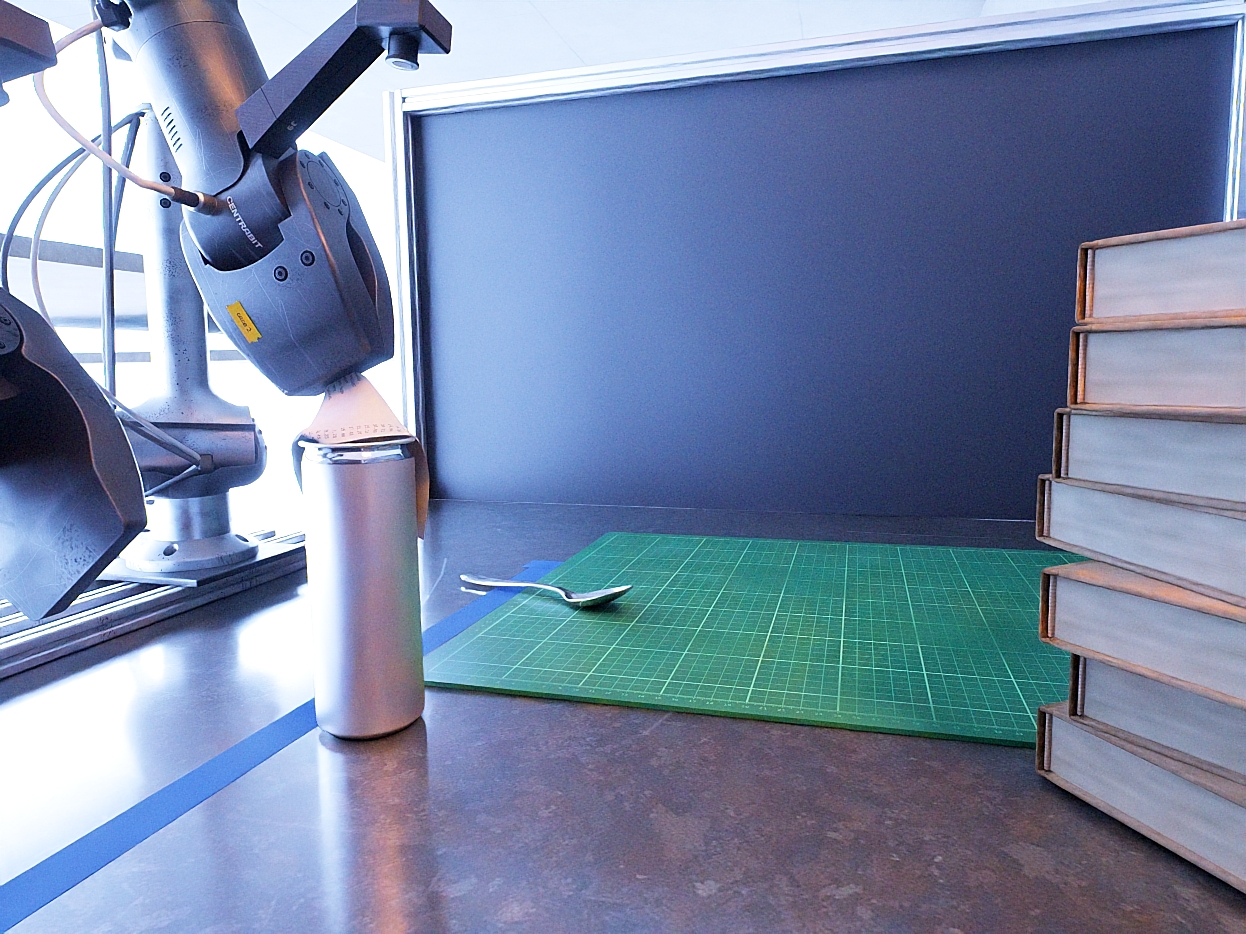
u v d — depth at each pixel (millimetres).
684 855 324
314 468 413
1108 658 327
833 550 827
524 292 1130
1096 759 350
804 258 1020
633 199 1073
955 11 3248
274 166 441
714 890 303
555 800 367
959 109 953
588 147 1083
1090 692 350
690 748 414
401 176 1132
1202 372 290
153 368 702
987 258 961
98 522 313
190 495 704
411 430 1169
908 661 520
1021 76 931
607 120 1072
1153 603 313
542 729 438
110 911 296
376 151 5225
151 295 690
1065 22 894
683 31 3405
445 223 1153
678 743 420
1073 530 378
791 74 999
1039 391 960
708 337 1064
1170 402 299
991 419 978
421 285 1174
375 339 458
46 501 320
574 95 1070
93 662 549
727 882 307
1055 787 372
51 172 635
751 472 1067
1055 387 955
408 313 1151
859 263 1002
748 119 1021
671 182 1057
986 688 475
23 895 305
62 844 338
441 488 1199
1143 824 330
